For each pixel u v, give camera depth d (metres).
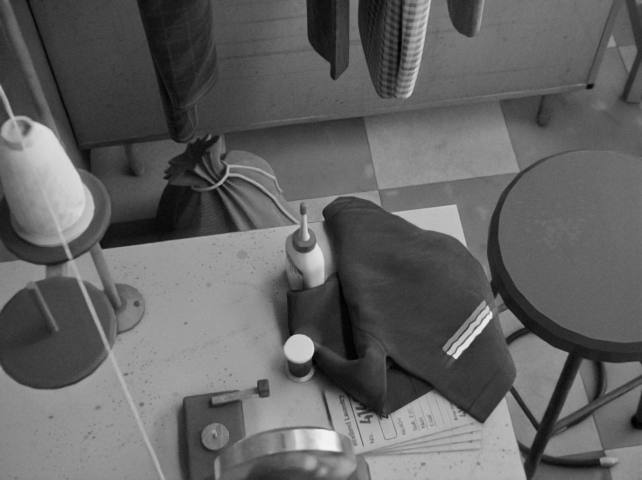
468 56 1.965
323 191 2.119
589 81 2.087
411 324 1.083
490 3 1.849
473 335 1.096
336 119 2.217
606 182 1.465
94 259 1.018
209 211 1.711
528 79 2.054
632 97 2.227
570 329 1.345
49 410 1.062
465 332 1.097
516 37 1.939
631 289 1.374
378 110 2.064
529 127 2.206
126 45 1.799
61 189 0.761
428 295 1.096
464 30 1.098
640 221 1.430
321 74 1.945
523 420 1.858
